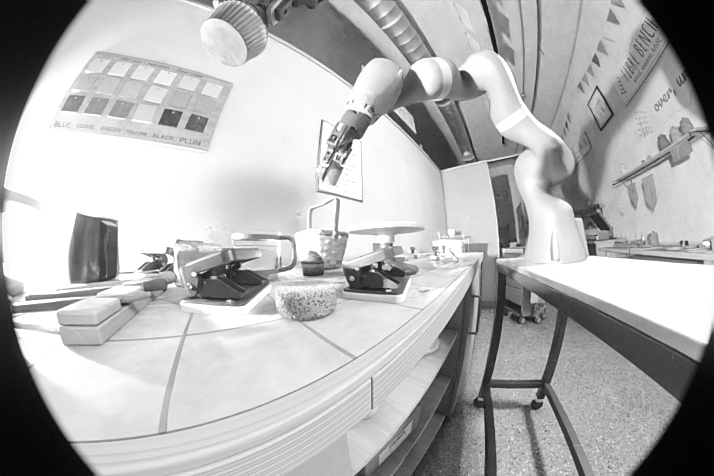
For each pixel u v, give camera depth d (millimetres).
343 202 867
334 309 158
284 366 71
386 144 1263
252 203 528
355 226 370
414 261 683
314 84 746
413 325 123
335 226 499
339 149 357
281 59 577
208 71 338
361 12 996
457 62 1558
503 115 367
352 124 345
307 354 86
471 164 2121
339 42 1399
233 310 127
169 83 235
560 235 318
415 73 345
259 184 549
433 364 364
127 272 168
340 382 63
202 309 115
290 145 649
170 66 216
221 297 135
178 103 281
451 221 2361
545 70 1090
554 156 311
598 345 443
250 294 169
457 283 247
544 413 303
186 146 335
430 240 1795
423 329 129
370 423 200
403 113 1786
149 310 84
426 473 255
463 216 2232
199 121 351
